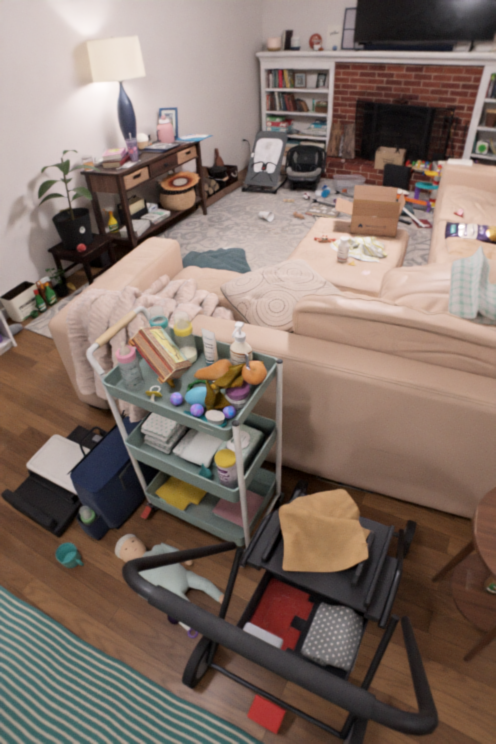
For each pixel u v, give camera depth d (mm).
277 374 1282
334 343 1481
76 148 3063
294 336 1518
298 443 1723
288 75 4731
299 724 1206
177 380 1314
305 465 1808
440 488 1573
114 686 1288
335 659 1142
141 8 3132
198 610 582
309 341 1492
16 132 2593
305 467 1818
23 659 1352
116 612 1485
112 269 2169
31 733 1199
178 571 1520
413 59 4010
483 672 1276
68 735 1193
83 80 2901
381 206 2545
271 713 1150
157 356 1208
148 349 1214
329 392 1468
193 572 1597
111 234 3513
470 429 1327
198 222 4055
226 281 2267
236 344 1237
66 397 2347
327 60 4388
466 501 1566
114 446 1678
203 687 1295
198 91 4100
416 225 3840
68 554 1655
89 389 1877
